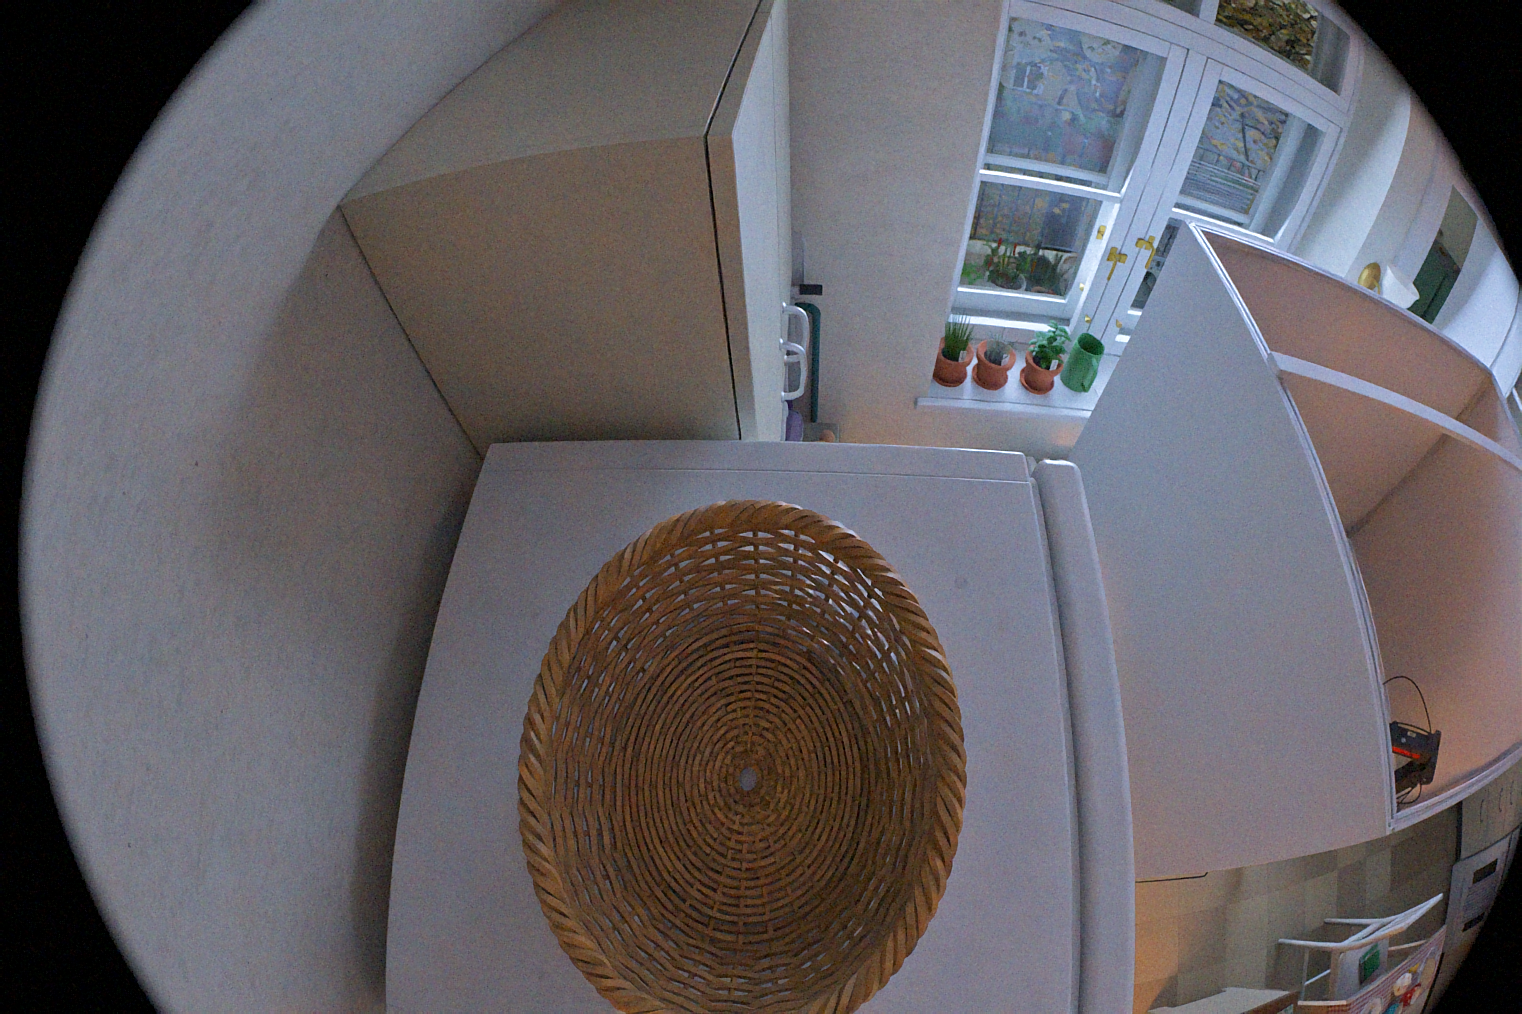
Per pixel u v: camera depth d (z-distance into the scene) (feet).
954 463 1.969
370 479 1.611
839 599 1.575
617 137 1.211
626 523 1.879
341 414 1.441
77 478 0.528
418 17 1.223
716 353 1.818
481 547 1.847
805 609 1.656
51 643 0.434
